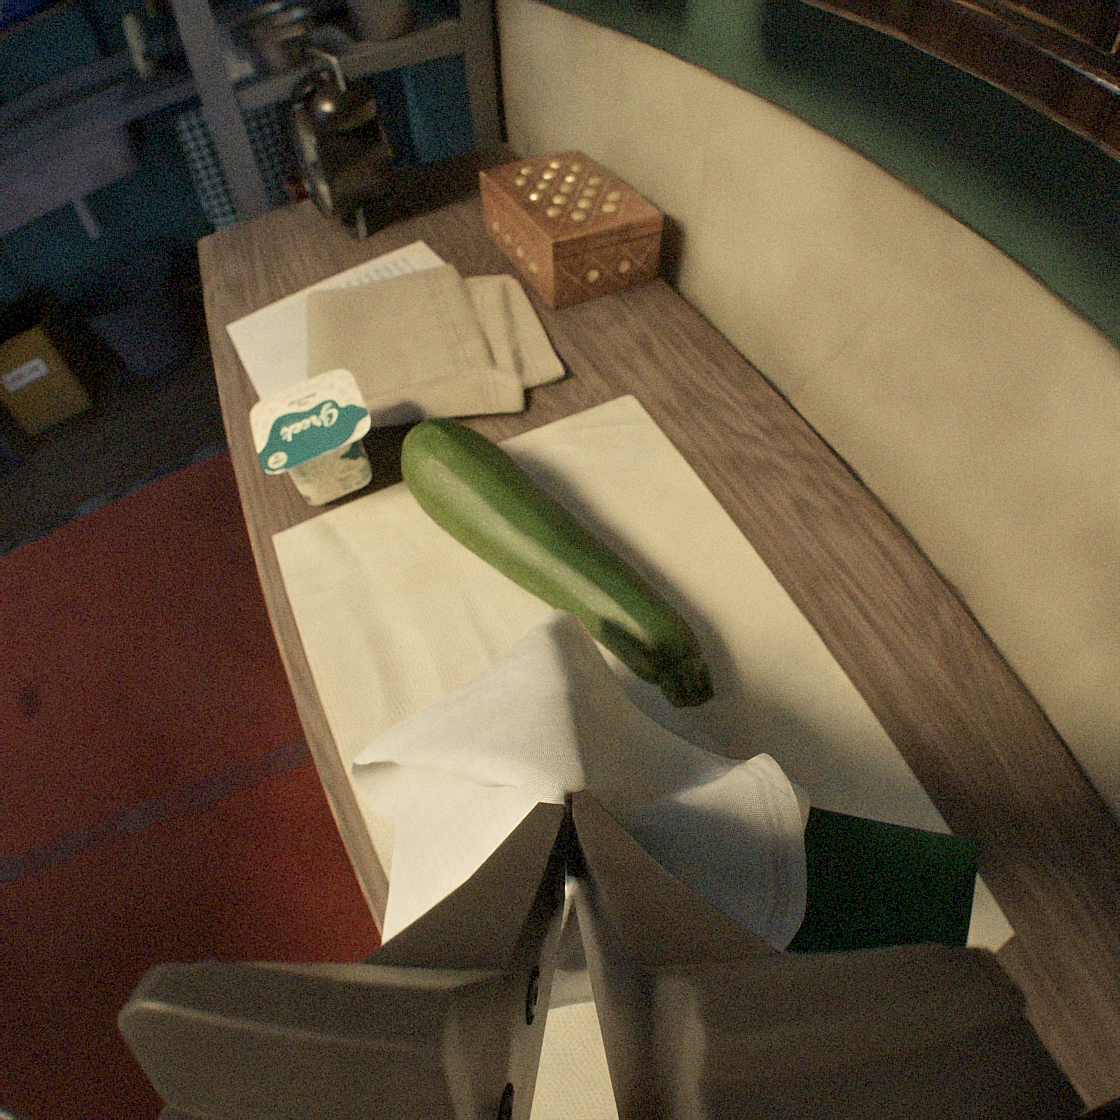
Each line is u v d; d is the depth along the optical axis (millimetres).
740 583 329
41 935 828
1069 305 212
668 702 295
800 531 347
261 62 495
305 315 465
